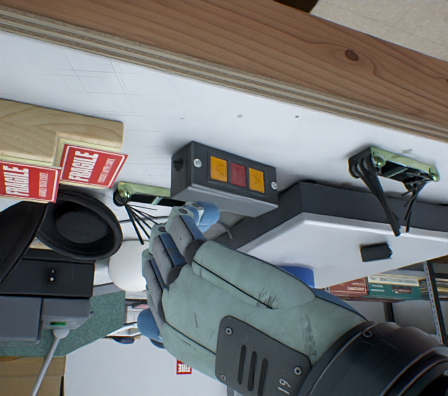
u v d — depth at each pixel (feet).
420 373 0.419
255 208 1.362
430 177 1.379
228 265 0.563
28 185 1.149
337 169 1.432
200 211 0.730
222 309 0.558
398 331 0.459
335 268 2.034
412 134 1.228
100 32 0.920
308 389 0.463
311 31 1.227
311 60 1.183
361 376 0.419
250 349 0.531
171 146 1.264
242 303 0.553
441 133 1.285
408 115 1.252
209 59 1.035
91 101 1.042
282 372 0.503
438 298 9.789
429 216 1.640
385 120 1.201
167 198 1.645
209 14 1.087
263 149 1.290
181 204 1.665
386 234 1.501
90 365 7.809
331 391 0.436
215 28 1.079
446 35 4.933
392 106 1.257
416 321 11.250
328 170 1.438
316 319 0.507
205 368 0.602
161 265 0.658
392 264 1.969
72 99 1.033
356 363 0.430
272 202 1.342
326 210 1.444
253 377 0.538
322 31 1.247
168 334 0.634
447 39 4.995
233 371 0.561
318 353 0.491
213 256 0.573
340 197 1.490
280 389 0.510
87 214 1.575
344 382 0.424
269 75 1.098
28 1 0.891
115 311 3.379
